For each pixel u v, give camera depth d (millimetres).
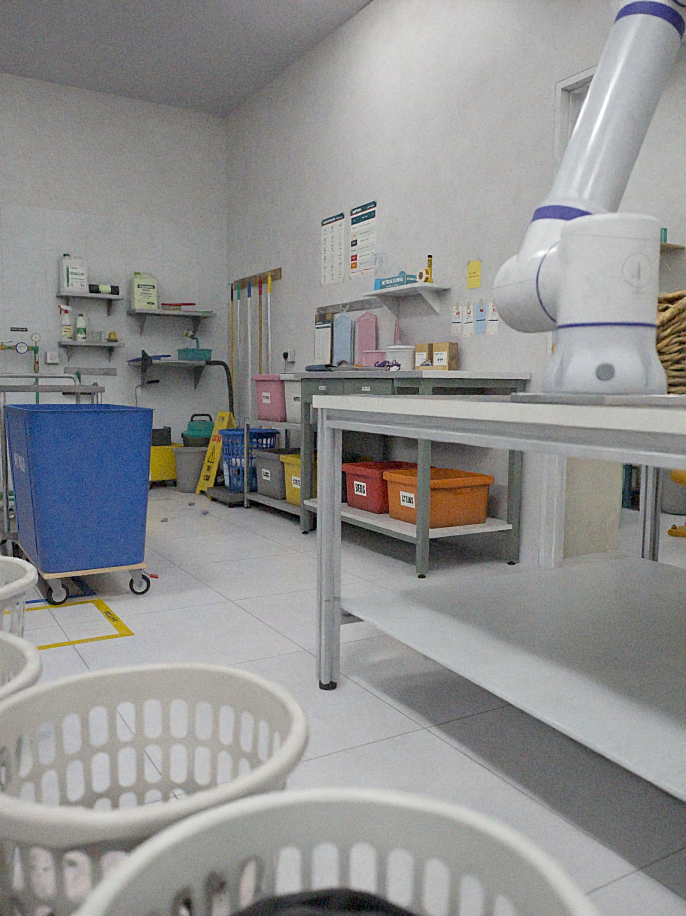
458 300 3850
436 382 3186
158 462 5830
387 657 2303
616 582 2287
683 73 5164
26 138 5597
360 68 4542
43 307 5752
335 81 4797
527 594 2145
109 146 5897
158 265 6162
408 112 4148
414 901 759
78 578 3188
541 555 3425
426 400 1543
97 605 2807
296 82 5245
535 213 1426
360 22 4521
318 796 775
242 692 1087
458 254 3835
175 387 6324
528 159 3393
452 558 3627
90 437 2728
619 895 1236
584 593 2162
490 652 1676
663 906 1211
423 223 4074
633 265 1193
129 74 5487
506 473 3600
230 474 5220
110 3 4460
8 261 5603
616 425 1112
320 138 4991
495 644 1729
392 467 4102
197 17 4621
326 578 2014
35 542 2772
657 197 5377
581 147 1394
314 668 2208
